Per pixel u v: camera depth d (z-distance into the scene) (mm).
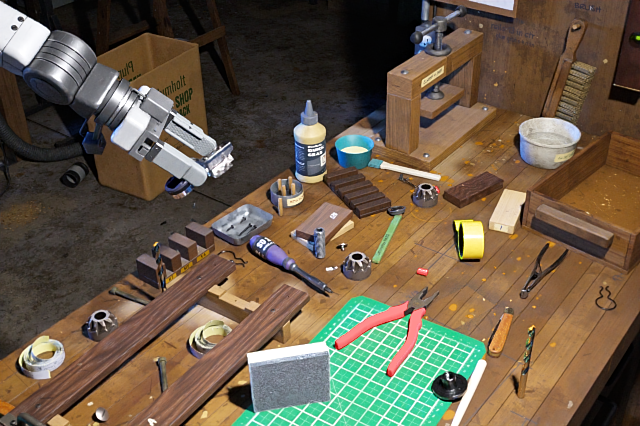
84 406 1151
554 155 1639
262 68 4284
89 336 1267
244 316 1273
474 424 1109
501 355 1219
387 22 4799
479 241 1376
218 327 1267
